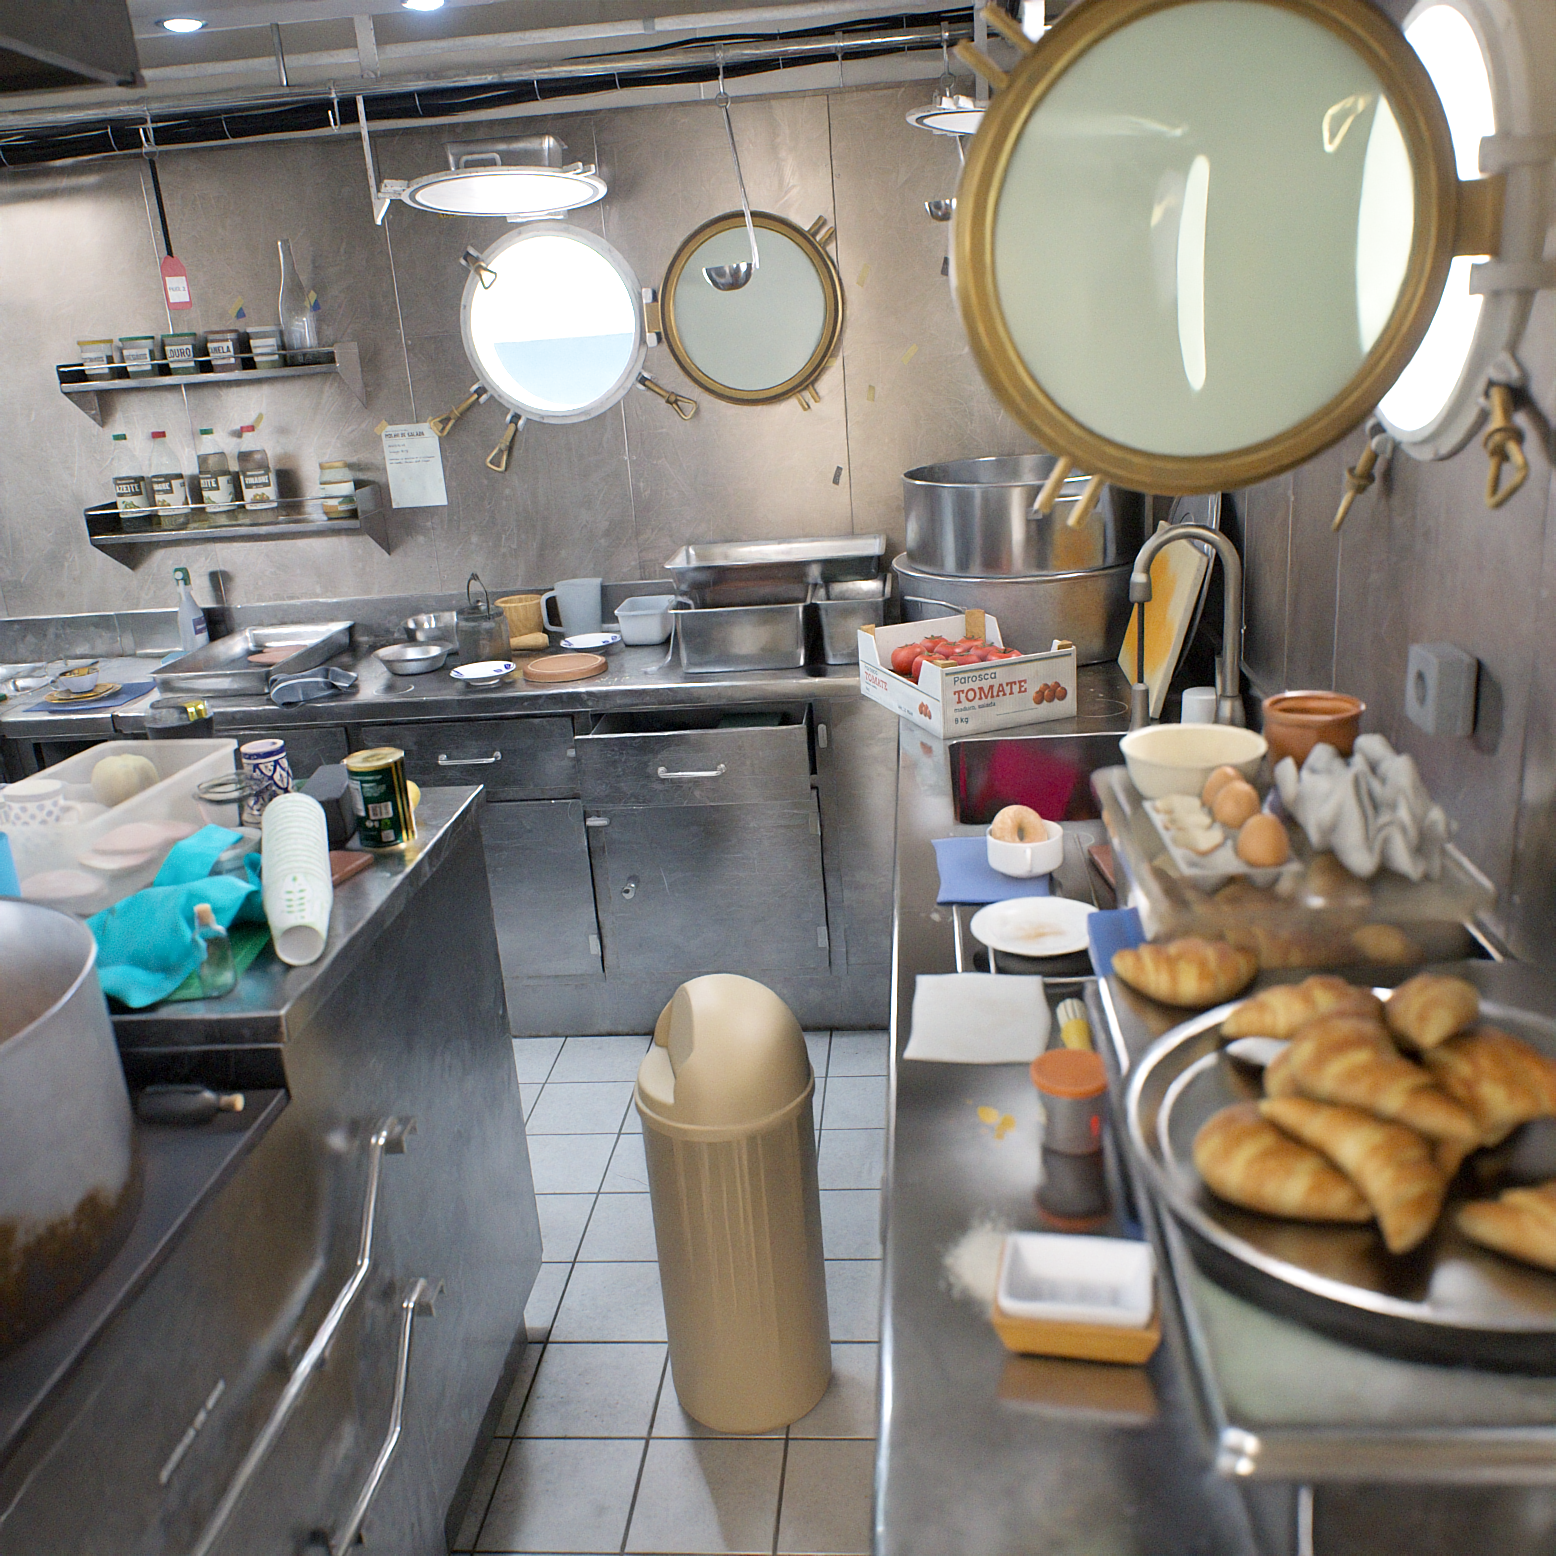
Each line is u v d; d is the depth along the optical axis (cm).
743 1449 221.5
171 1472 128.7
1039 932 178.9
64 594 391.8
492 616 341.4
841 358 354.7
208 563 385.4
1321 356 129.5
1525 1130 97.1
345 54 309.9
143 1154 144.3
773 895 335.0
